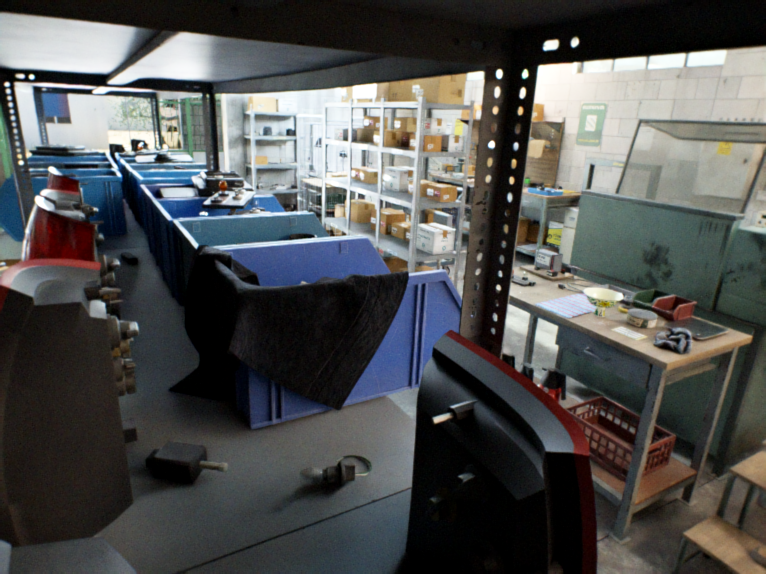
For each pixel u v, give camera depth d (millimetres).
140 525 611
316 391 820
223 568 557
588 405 2900
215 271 837
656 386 1961
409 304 883
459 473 462
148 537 594
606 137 6064
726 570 2076
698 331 2135
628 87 5748
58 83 1575
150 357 1035
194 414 843
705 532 1973
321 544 594
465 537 467
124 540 589
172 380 950
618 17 448
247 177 8352
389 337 883
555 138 6656
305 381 805
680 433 2771
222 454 745
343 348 817
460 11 462
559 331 2347
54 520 558
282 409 811
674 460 2449
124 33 641
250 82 1393
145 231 1994
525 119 560
